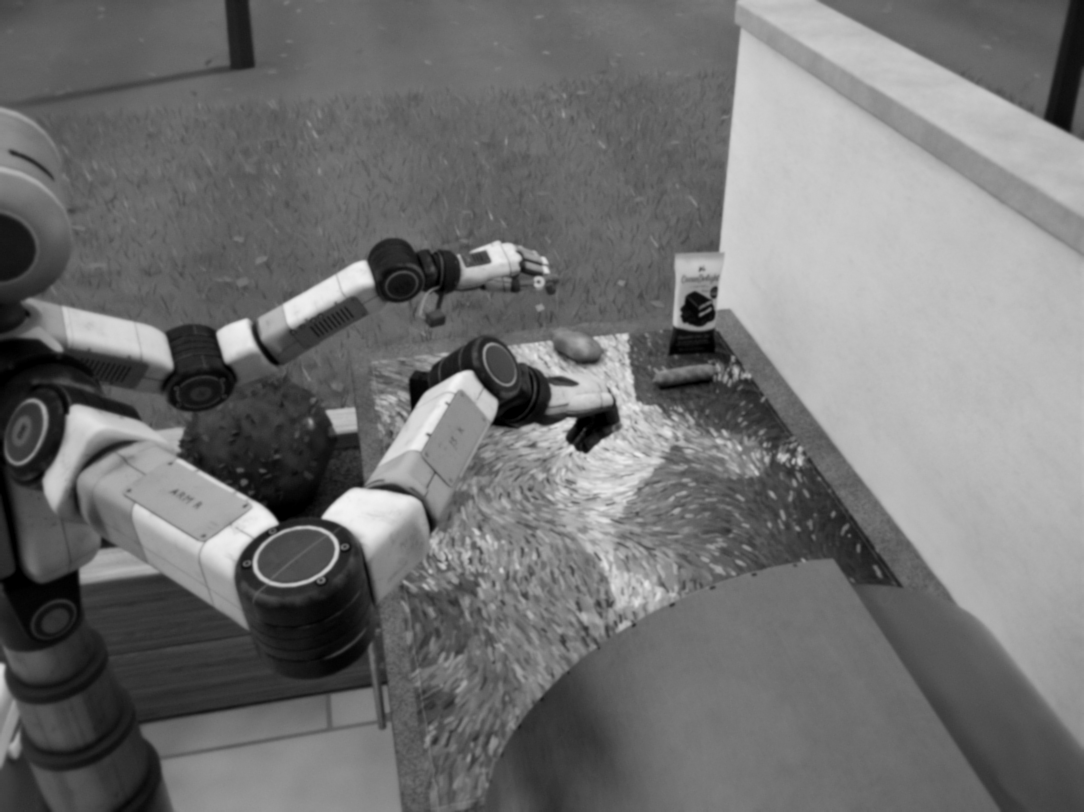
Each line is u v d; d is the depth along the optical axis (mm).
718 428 1518
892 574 1259
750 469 1435
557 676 1129
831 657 744
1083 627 1008
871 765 669
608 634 1179
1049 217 969
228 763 2116
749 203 1694
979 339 1120
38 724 1319
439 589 1242
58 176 1069
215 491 889
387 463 931
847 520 1343
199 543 840
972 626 856
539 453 1469
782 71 1517
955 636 819
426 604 1221
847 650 748
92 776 1369
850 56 1353
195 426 2117
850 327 1404
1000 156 1047
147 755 1474
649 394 1594
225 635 2122
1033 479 1057
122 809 1425
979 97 1207
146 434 983
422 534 878
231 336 1484
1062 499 1017
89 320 1375
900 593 844
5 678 1310
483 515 1356
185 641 2109
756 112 1625
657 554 1291
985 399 1122
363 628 829
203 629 2102
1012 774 694
